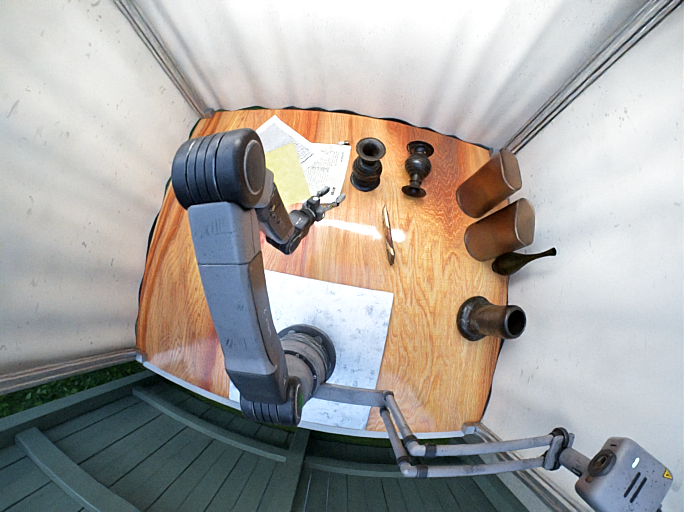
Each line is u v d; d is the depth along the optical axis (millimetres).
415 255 754
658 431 136
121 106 429
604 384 267
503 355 676
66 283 374
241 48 517
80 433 483
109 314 543
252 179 191
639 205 244
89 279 459
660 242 203
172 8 324
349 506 687
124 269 612
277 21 428
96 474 376
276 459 941
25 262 251
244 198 186
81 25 206
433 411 669
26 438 291
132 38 346
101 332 507
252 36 473
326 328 696
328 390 485
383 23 416
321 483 830
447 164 813
